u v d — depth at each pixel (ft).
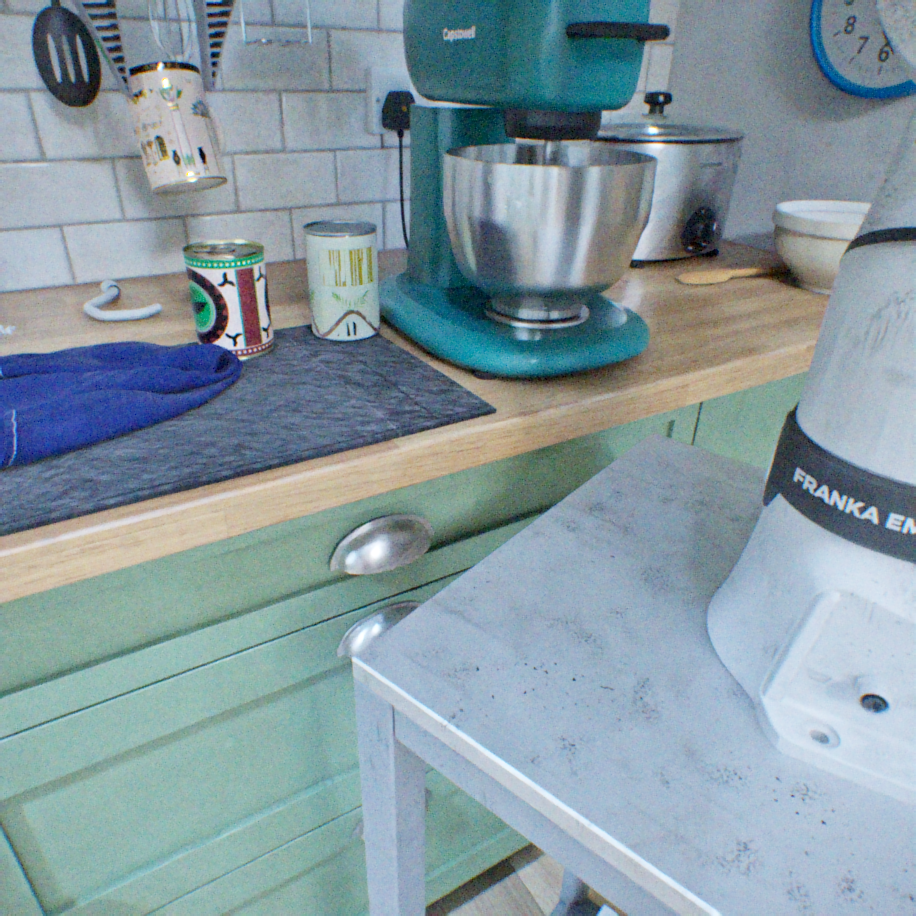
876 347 0.950
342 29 3.138
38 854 1.930
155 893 2.203
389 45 3.268
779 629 1.144
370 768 1.407
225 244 2.247
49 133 2.750
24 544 1.391
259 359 2.255
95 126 2.817
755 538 1.264
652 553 1.581
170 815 2.124
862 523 1.017
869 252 0.983
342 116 3.295
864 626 1.047
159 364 2.001
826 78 3.297
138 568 1.679
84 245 2.980
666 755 1.111
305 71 3.129
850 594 1.038
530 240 1.985
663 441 2.066
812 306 2.929
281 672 2.068
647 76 4.092
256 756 2.205
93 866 2.054
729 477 1.886
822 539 1.082
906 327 0.910
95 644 1.737
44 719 1.726
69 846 1.974
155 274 3.180
